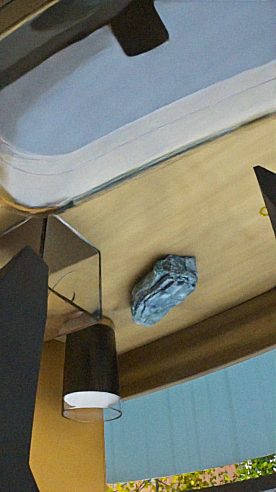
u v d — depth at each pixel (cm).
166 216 35.3
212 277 43.3
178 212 34.9
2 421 8.3
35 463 40.4
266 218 36.1
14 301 9.6
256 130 28.2
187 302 47.1
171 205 34.2
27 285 10.2
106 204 33.7
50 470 41.4
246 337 45.5
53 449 43.4
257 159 30.4
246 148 29.5
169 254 39.6
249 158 30.3
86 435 48.6
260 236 38.2
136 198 33.3
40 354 10.1
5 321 9.2
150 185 32.2
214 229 37.0
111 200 33.3
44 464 41.2
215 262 41.1
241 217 35.8
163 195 33.2
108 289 43.9
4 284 9.4
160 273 38.3
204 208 34.7
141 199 33.4
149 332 52.7
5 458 8.0
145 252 39.1
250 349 44.3
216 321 49.5
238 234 37.7
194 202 34.0
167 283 38.6
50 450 43.0
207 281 43.8
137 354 55.8
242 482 40.4
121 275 41.9
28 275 10.4
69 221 35.0
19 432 8.7
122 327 51.2
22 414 9.0
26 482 8.4
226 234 37.6
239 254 40.3
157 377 51.5
